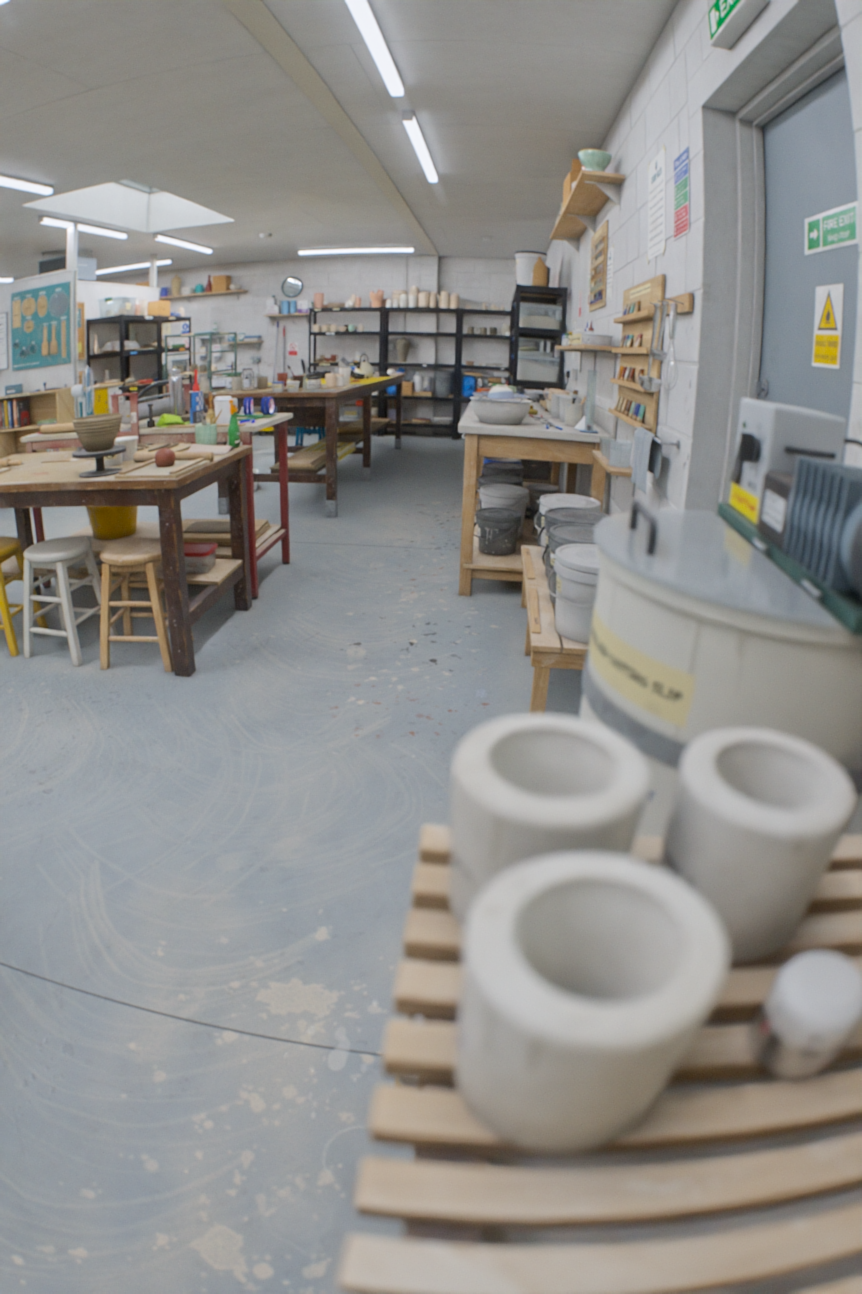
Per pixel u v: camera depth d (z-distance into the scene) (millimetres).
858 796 655
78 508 5375
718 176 1555
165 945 1406
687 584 913
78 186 3777
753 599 900
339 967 1394
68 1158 863
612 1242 337
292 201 5143
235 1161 930
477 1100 294
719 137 1501
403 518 5011
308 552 4187
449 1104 314
